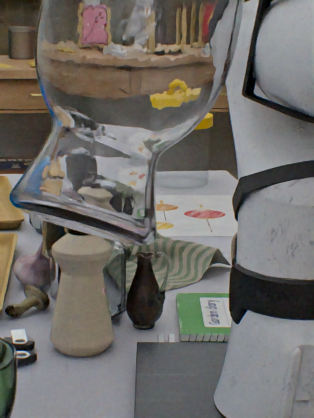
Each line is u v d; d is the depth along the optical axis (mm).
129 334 1123
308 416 821
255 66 793
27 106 3439
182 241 1353
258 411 830
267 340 822
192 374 950
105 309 1058
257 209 810
